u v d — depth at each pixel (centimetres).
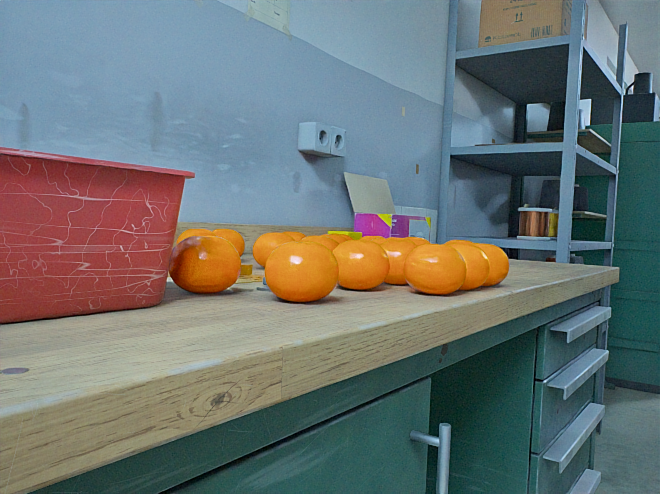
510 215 291.5
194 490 36.5
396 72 188.7
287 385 38.2
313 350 40.3
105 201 44.4
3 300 39.4
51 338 36.3
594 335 143.9
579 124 303.7
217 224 124.5
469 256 72.7
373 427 54.9
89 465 26.5
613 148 266.4
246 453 40.3
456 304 61.5
